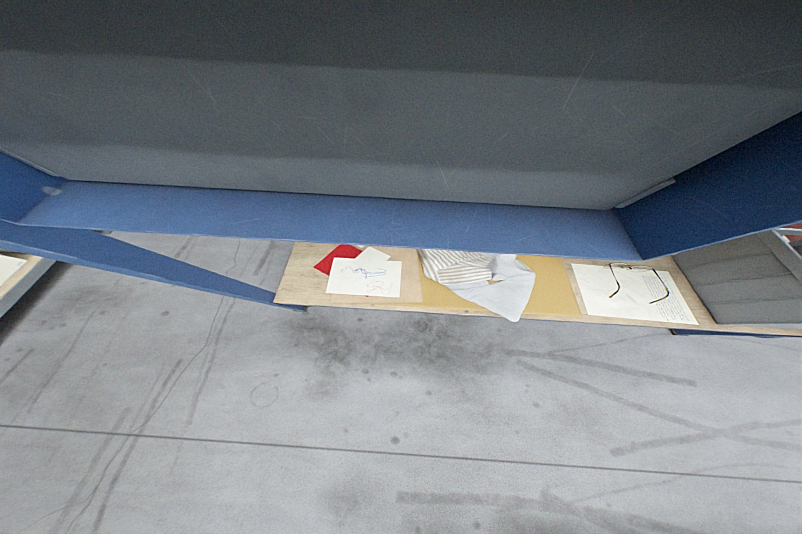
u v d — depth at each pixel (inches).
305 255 23.23
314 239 5.84
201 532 19.55
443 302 20.90
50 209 6.18
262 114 3.97
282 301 20.65
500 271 20.98
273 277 32.21
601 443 23.25
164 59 3.21
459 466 22.11
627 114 3.56
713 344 28.61
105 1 2.64
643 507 20.89
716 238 4.46
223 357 26.71
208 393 24.82
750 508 21.00
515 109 3.60
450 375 26.21
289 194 6.65
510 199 5.98
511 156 4.54
